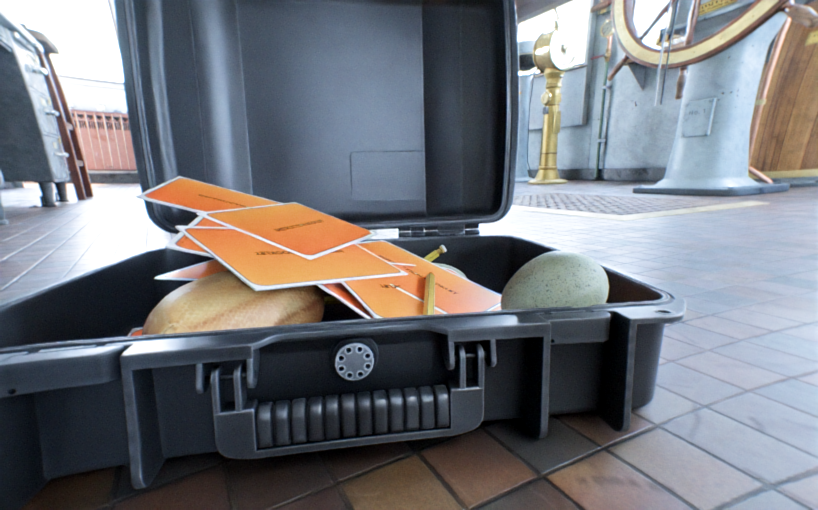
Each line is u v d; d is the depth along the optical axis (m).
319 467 0.282
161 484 0.275
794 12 1.868
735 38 1.993
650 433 0.316
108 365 0.252
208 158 0.606
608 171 4.088
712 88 2.238
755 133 2.397
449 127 0.649
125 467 0.292
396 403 0.272
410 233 0.618
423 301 0.399
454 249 0.613
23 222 1.552
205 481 0.275
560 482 0.268
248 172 0.615
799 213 1.454
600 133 4.084
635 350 0.322
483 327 0.273
